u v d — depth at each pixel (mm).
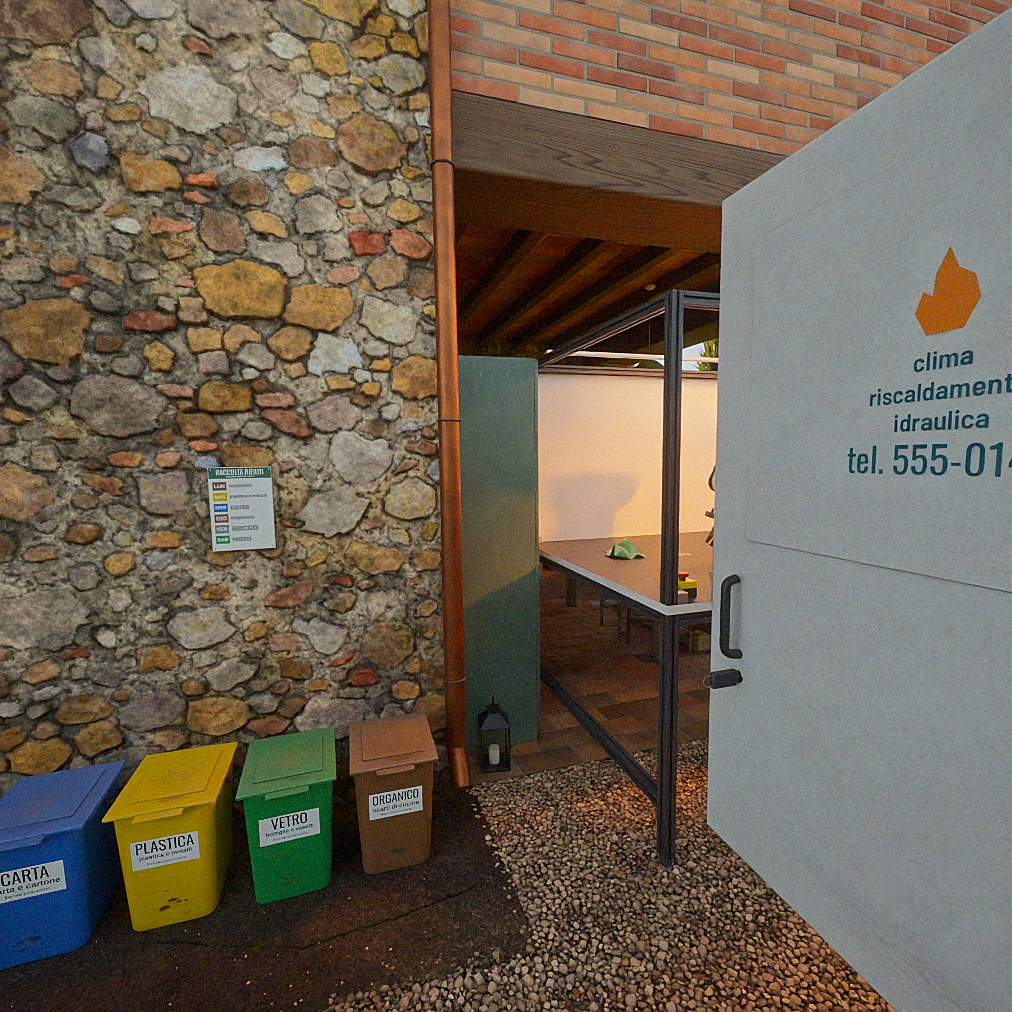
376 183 1892
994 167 593
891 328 708
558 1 2007
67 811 1469
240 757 1916
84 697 1756
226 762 1702
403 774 1696
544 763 2323
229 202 1765
